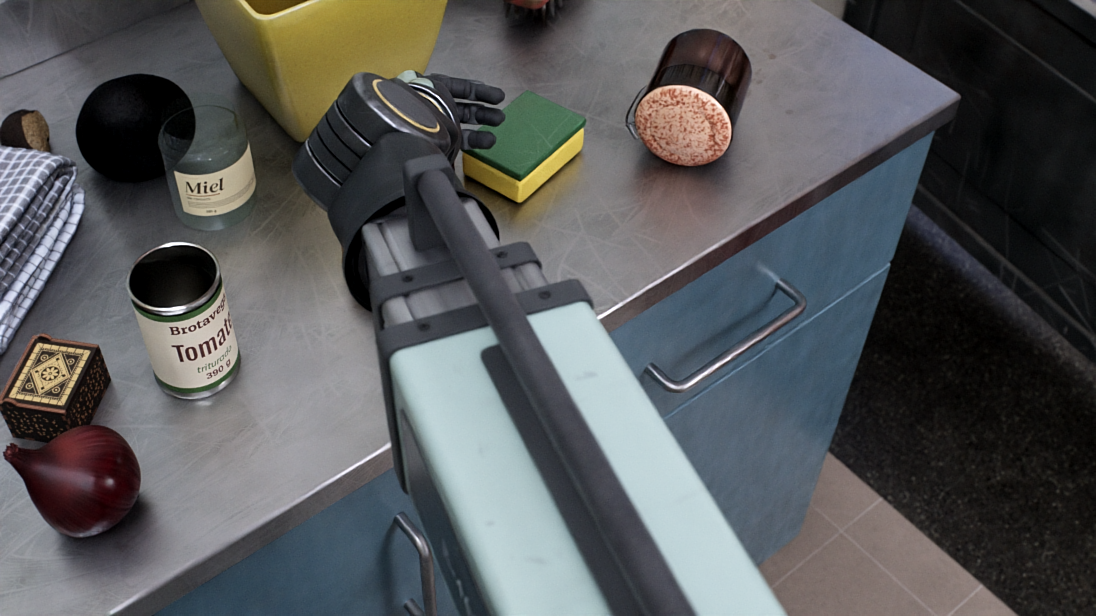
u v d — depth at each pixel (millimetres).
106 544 825
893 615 1793
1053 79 1937
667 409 1194
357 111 680
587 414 492
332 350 947
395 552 1011
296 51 1001
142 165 1052
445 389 504
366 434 894
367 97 679
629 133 1130
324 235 1031
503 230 1040
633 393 500
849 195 1173
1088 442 2017
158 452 878
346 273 638
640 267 1015
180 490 857
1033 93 1985
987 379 2105
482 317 534
